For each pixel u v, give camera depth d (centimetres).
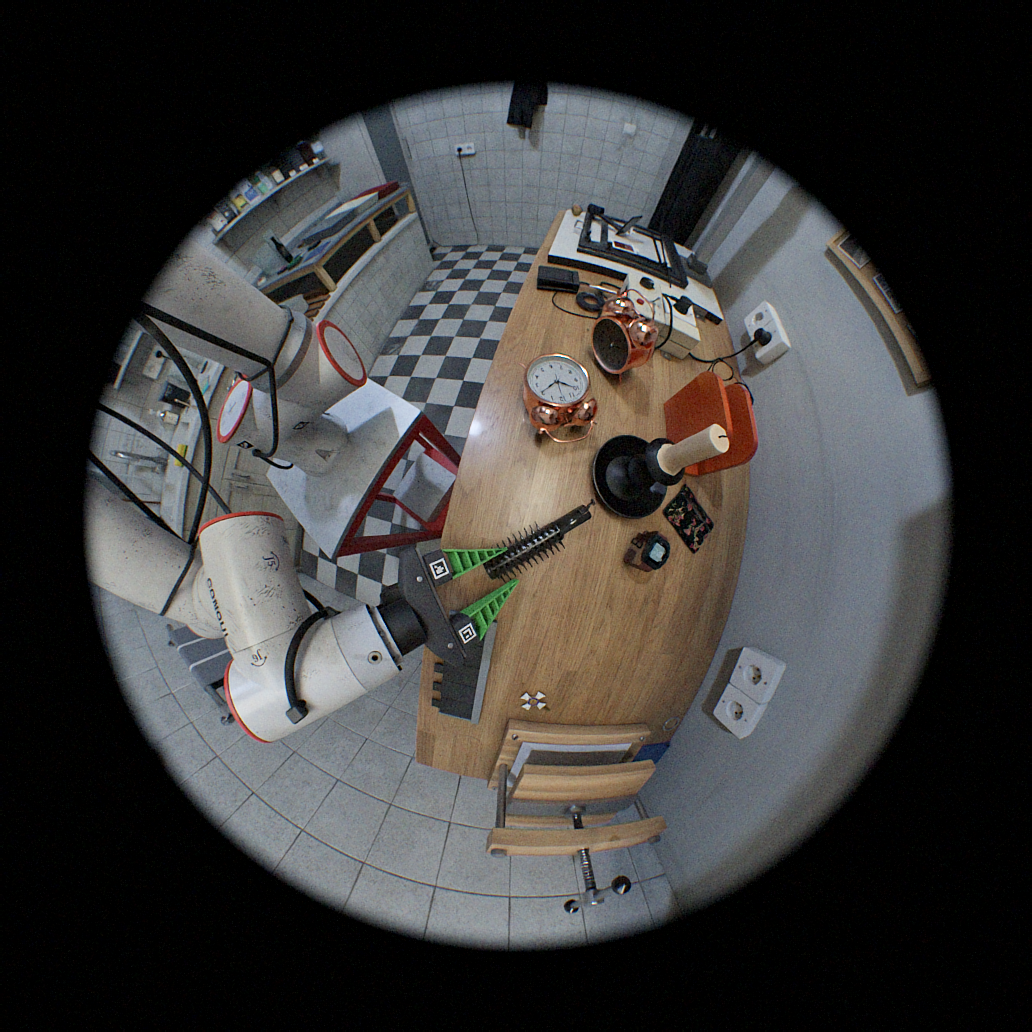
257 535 10.1
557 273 33.1
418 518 101.1
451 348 120.7
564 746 29.4
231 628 6.8
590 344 35.6
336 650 11.6
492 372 35.3
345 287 66.9
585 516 30.0
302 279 64.8
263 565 10.0
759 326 24.5
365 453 35.8
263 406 16.5
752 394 33.1
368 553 115.2
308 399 19.6
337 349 19.2
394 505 116.4
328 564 114.8
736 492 34.5
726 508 34.4
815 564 17.6
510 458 34.6
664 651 33.3
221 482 51.4
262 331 9.1
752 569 30.9
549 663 33.2
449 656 19.6
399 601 18.7
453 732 32.4
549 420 28.2
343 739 33.1
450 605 33.6
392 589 22.8
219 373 34.8
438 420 118.5
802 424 21.0
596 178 50.2
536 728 30.8
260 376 12.3
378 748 35.5
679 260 31.9
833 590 13.5
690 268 32.9
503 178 59.5
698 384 24.9
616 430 34.9
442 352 120.6
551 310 36.0
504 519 34.2
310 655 10.3
